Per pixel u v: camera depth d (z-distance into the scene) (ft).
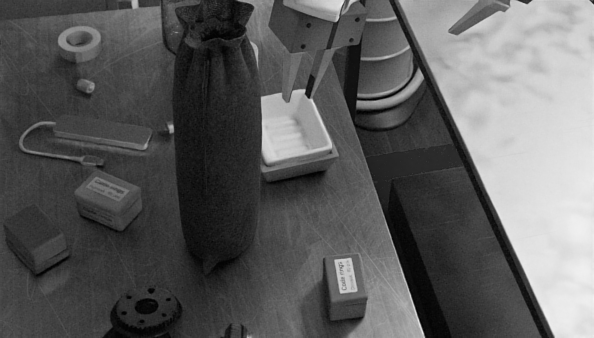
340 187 4.257
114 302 3.690
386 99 8.518
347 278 3.751
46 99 4.408
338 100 4.654
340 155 4.396
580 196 4.655
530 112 5.040
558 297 4.205
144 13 4.929
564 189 4.674
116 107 4.429
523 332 6.204
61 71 4.550
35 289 3.686
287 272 3.894
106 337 3.537
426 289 6.501
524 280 4.286
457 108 4.989
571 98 5.162
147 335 3.550
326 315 3.772
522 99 5.105
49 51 4.637
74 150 4.211
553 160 4.807
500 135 4.887
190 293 3.763
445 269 6.485
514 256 4.364
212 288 3.793
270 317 3.733
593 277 4.309
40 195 4.011
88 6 5.251
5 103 4.357
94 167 4.156
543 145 4.875
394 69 8.459
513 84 5.183
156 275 3.803
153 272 3.811
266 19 5.022
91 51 4.609
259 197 4.156
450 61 5.252
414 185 6.993
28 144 4.201
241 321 3.703
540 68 5.309
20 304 3.631
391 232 7.074
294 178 4.260
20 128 4.261
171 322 3.611
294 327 3.714
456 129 4.899
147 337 3.545
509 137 4.885
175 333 3.628
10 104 4.356
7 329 3.550
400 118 8.580
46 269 3.756
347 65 6.917
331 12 3.694
